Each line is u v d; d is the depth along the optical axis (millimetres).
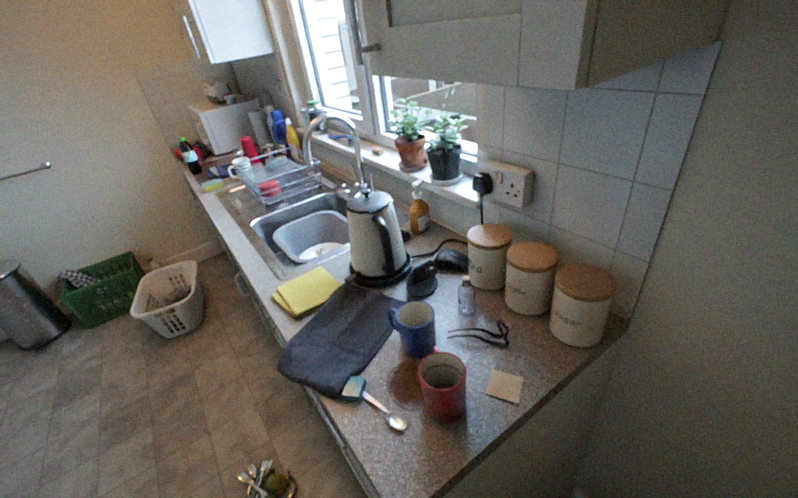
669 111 562
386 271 904
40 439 1778
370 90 1413
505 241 837
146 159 2538
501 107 819
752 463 687
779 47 448
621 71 388
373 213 876
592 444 1048
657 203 631
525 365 711
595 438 1027
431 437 617
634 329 779
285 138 1966
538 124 759
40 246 2401
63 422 1844
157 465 1586
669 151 584
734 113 507
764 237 535
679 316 687
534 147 790
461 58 458
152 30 2286
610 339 746
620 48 370
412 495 548
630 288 739
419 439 617
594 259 781
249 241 1289
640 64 403
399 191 1354
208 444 1636
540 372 693
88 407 1902
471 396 671
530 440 731
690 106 538
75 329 2472
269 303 980
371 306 894
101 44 2182
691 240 617
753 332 597
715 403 699
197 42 1775
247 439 1631
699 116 540
